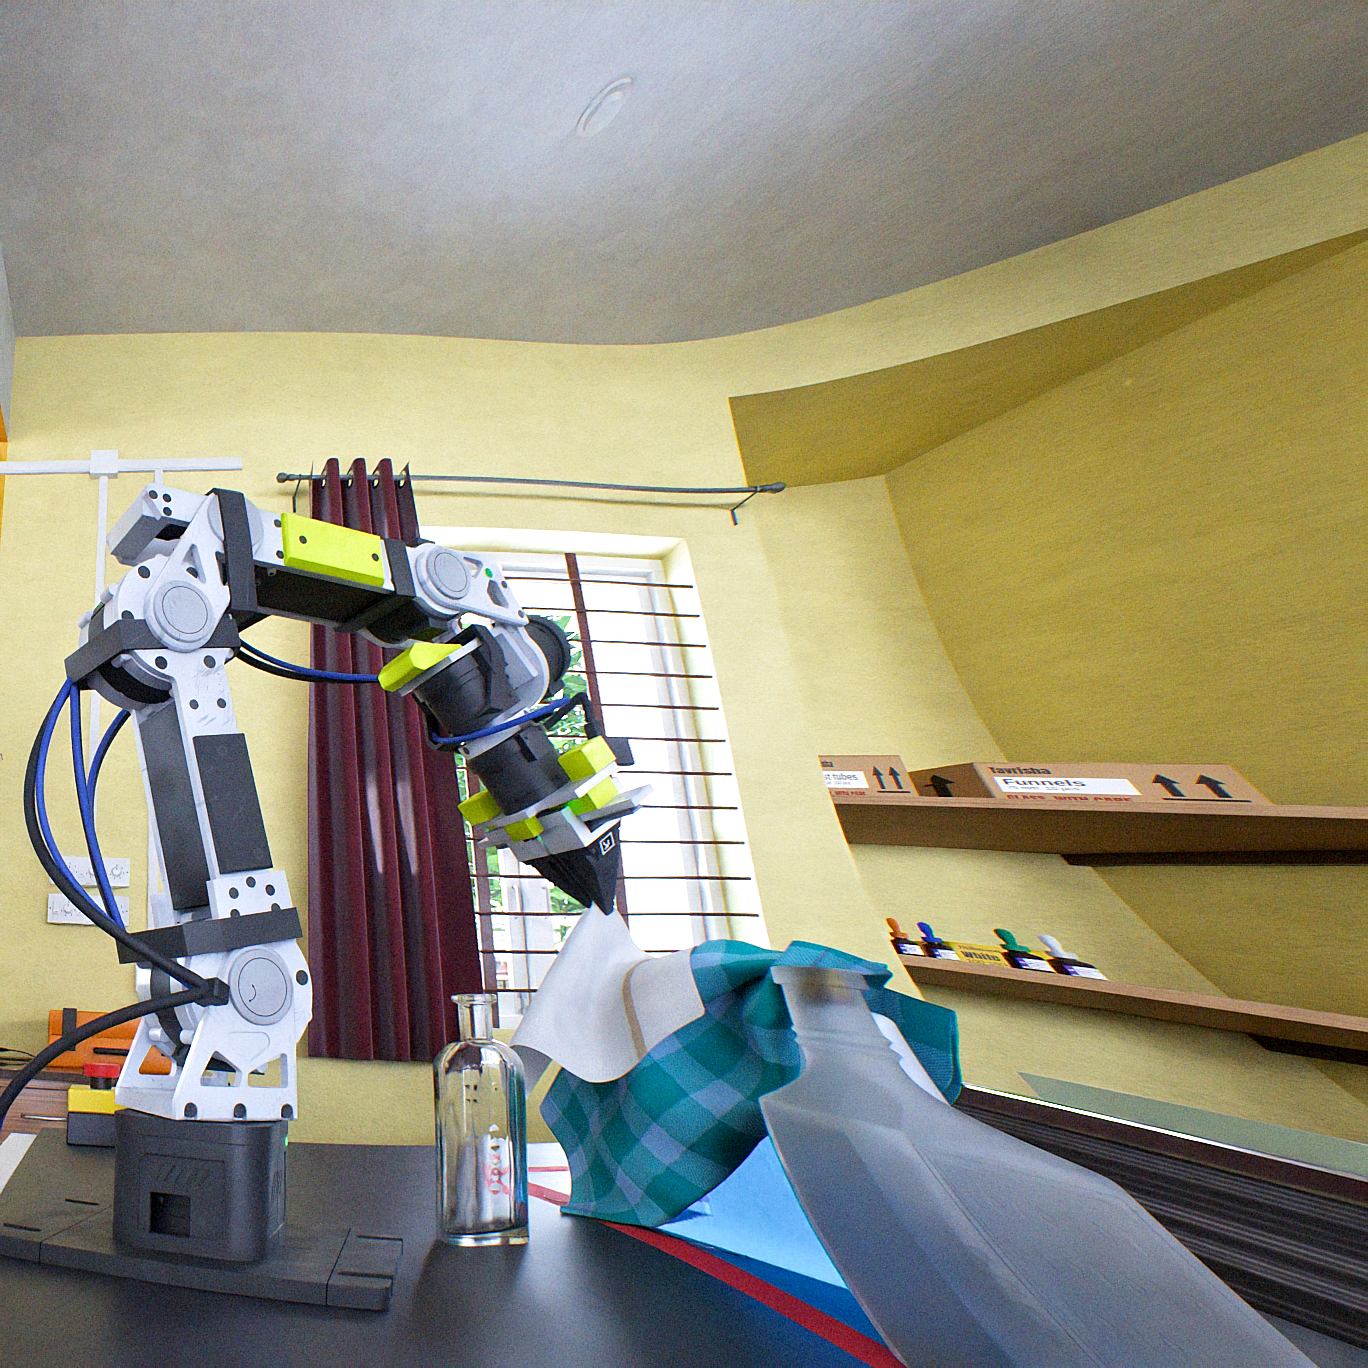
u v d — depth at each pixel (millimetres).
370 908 2424
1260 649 2704
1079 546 2907
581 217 2524
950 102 2477
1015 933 2782
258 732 2661
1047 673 2900
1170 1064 2686
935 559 3126
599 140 2340
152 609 496
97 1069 872
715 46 2232
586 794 542
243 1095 435
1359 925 2631
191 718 494
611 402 2906
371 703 2508
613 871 572
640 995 520
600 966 596
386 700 2607
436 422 2941
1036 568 2953
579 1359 298
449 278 2787
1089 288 2824
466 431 2919
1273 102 2721
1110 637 2837
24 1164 711
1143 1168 886
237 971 449
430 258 2716
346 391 3014
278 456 2958
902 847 2870
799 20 2243
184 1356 295
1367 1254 840
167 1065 2017
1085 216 2837
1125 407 2934
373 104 2240
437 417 2947
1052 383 3018
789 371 2869
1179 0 2466
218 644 514
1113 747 2811
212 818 477
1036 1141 921
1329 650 2658
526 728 588
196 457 2989
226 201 2593
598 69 2210
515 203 2487
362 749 2562
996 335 2816
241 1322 335
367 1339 310
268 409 3021
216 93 2241
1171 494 2834
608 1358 303
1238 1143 959
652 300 2795
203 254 2808
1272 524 2734
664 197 2492
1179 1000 2256
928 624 3101
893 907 2814
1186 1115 970
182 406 3060
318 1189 650
